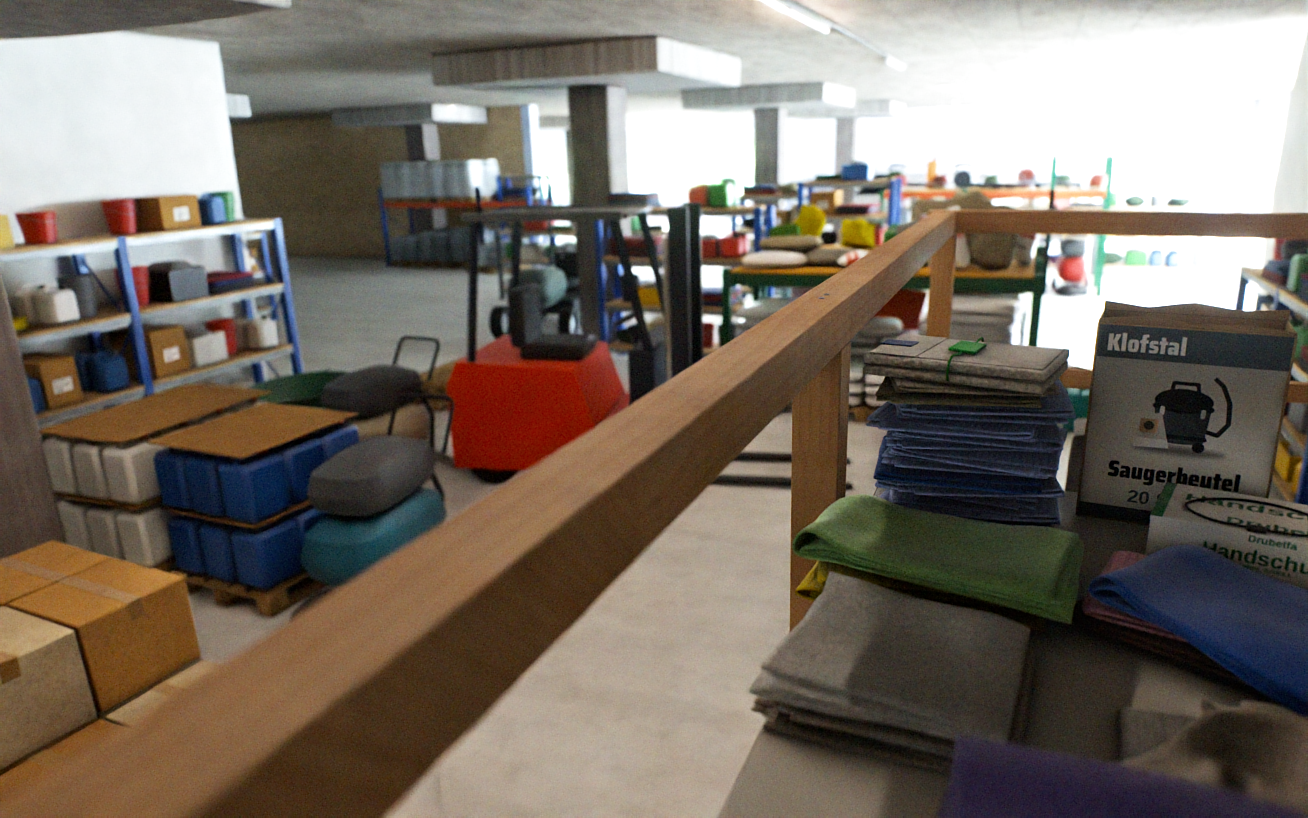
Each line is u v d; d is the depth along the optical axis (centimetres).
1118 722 71.3
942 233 244.6
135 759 31.4
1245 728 63.0
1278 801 56.6
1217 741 64.0
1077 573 88.8
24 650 258.2
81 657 272.8
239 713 34.1
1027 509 107.8
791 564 137.7
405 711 38.8
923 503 110.6
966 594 86.4
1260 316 106.1
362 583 44.5
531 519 51.7
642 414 72.1
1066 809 48.8
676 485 67.7
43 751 263.1
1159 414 106.3
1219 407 102.9
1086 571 99.2
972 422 107.4
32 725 261.2
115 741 32.4
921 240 200.8
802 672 75.1
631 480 59.5
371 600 42.8
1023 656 77.4
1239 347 100.2
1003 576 86.8
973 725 67.7
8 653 256.9
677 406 74.1
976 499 108.5
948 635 80.4
